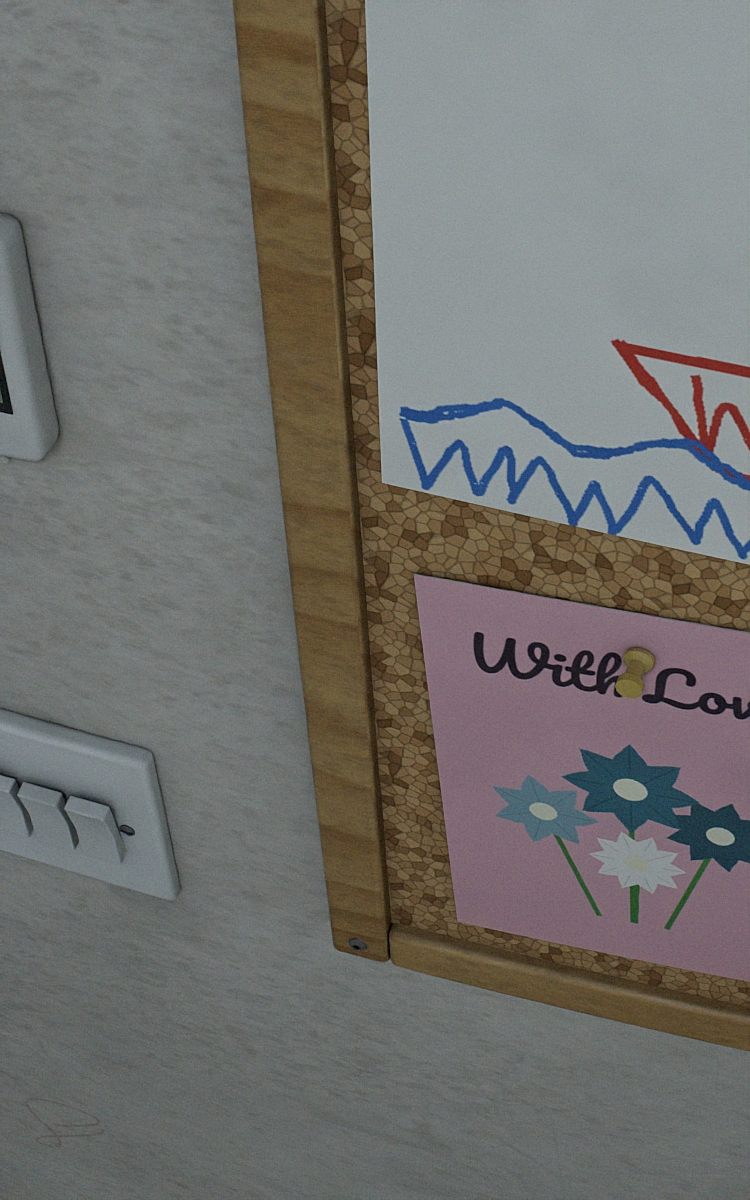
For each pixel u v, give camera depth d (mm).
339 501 592
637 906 679
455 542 597
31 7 538
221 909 785
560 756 641
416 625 625
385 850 704
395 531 602
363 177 525
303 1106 872
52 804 742
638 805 645
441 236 527
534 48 484
